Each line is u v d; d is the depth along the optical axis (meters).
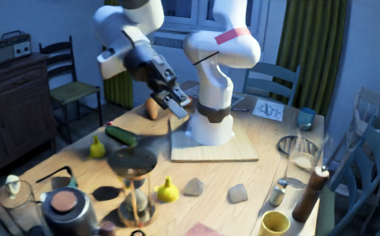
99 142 0.790
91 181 0.666
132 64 0.489
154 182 0.698
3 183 1.438
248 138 0.935
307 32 1.515
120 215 0.556
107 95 2.730
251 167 0.795
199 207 0.624
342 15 1.353
